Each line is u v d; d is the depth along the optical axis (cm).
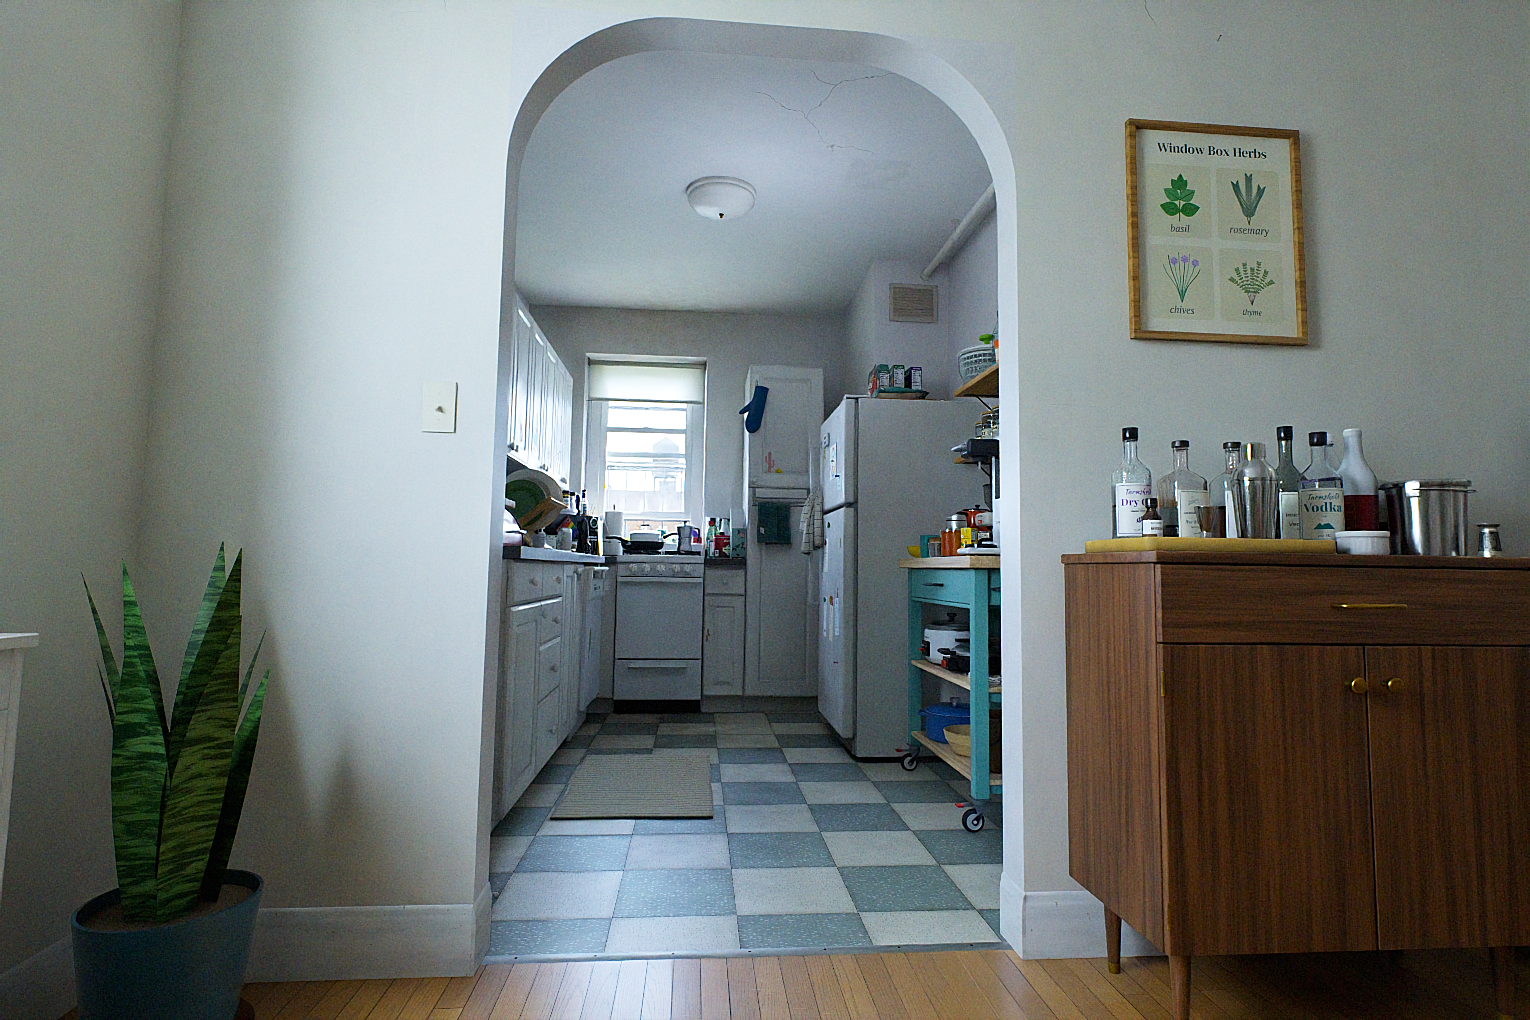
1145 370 189.6
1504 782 147.7
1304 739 144.9
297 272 173.4
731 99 297.6
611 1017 150.0
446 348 175.0
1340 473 173.6
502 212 178.6
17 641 106.5
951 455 365.6
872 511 360.1
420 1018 148.7
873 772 335.5
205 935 130.9
